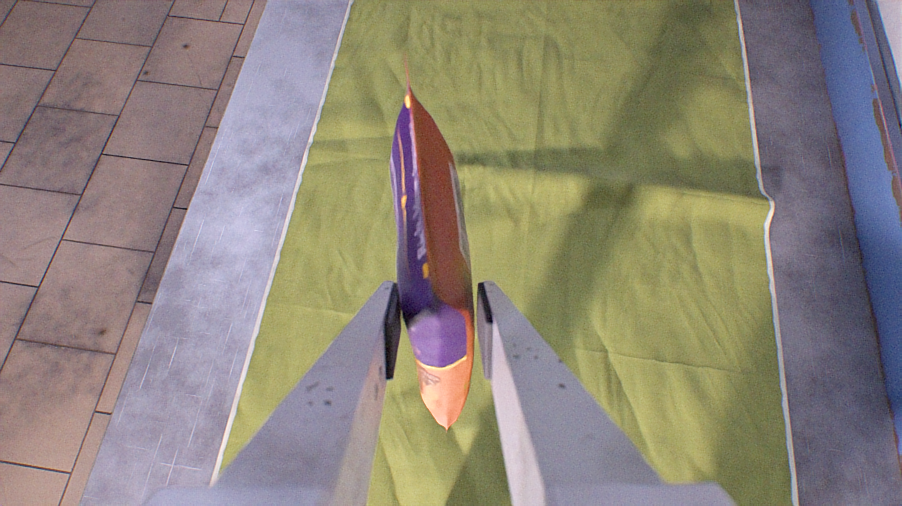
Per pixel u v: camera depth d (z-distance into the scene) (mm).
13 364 1306
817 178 542
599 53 598
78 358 1317
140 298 1383
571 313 476
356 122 552
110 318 1360
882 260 478
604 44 604
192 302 473
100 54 1708
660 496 62
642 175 531
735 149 553
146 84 1664
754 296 487
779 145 557
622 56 598
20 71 1674
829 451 435
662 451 431
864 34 544
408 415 438
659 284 488
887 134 493
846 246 511
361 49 592
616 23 618
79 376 1299
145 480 414
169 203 1497
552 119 560
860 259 506
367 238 501
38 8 1784
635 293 484
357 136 545
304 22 610
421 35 603
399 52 592
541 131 553
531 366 104
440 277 128
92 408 1270
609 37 609
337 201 516
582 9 625
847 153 542
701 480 423
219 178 524
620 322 473
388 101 564
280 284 481
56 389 1285
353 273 487
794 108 578
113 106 1627
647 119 563
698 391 450
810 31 625
